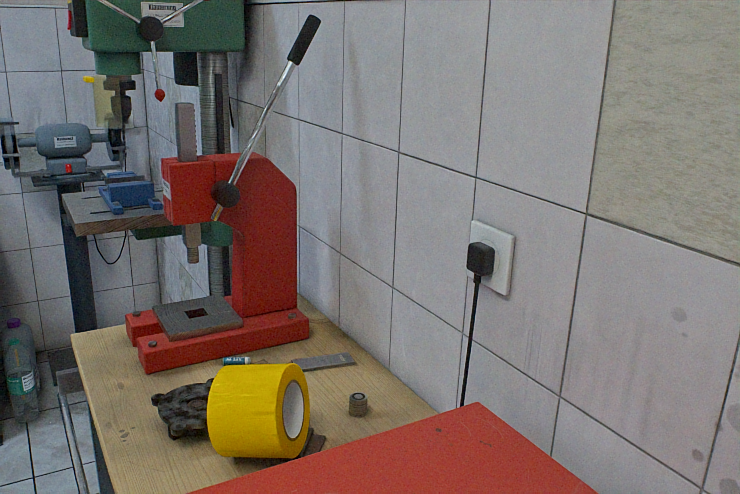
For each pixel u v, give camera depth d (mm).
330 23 1205
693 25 590
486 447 788
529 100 788
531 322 839
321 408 1058
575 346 777
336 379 1147
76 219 1400
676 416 665
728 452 617
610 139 691
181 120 1113
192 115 1120
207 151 1592
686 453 659
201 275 2299
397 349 1153
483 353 937
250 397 861
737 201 578
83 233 1388
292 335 1267
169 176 1115
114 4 1344
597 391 756
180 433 921
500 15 811
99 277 2858
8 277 2667
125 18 1363
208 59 1519
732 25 559
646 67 640
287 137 1455
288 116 1438
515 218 839
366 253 1205
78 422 2336
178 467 905
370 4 1074
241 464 916
